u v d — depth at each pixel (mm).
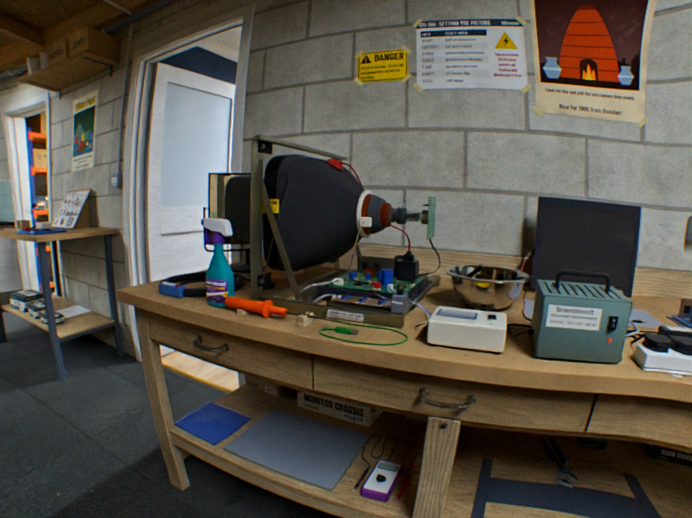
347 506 838
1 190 3027
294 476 934
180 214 2406
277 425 1195
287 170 913
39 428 1327
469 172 1287
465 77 1235
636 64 982
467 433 1173
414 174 1366
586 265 1069
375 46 1345
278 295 995
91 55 1814
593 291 627
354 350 706
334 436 1151
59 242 2564
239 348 873
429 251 1364
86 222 2232
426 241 1382
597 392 537
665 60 950
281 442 1097
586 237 1058
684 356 501
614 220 1012
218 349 864
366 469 981
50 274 3833
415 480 941
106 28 1912
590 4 1006
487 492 860
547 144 1163
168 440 1088
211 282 903
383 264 1160
